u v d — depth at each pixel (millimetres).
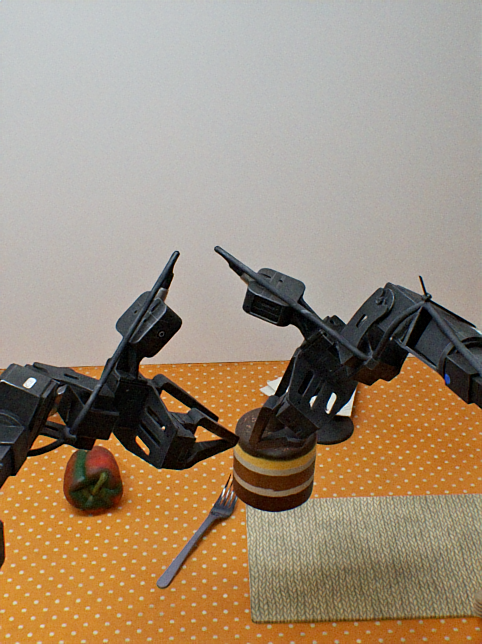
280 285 948
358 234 1528
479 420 1497
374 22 1367
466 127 1446
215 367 1627
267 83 1406
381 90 1415
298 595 1206
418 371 1608
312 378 952
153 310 918
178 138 1443
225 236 1523
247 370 1618
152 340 909
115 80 1398
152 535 1302
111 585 1230
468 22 1371
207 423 949
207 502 1354
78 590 1224
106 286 1561
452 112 1434
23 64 1383
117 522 1324
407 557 1257
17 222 1503
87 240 1521
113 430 978
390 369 918
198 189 1483
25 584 1234
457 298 1589
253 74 1399
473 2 1357
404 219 1517
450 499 1346
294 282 957
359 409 1525
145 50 1378
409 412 1516
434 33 1377
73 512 1342
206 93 1411
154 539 1296
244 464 1043
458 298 1589
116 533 1307
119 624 1178
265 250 1537
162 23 1360
